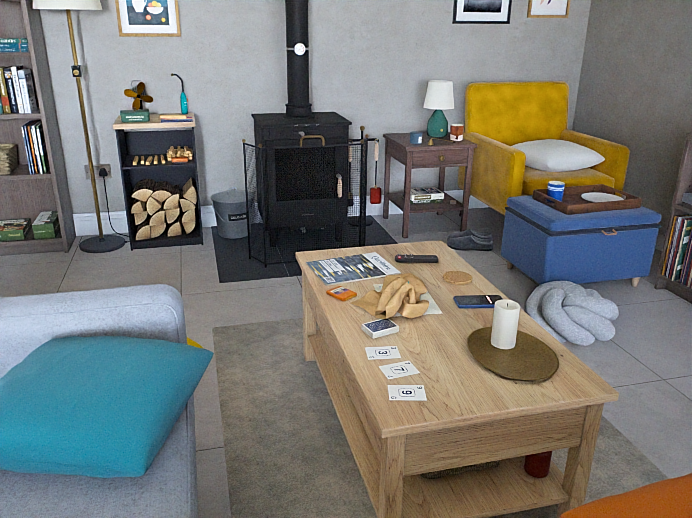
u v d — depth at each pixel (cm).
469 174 374.0
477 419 136.8
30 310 150.6
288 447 193.2
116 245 356.9
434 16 385.0
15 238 344.6
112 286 308.2
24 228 348.3
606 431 202.0
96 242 359.6
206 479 180.2
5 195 358.6
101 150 365.1
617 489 177.0
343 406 194.2
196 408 212.8
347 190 357.6
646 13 359.4
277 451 191.4
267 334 261.9
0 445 111.4
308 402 215.8
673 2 339.1
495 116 393.3
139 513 110.3
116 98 356.7
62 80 346.4
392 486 140.5
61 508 111.7
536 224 297.7
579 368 154.9
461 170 403.5
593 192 325.9
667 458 190.5
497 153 354.4
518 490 160.2
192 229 366.6
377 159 387.6
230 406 213.3
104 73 350.4
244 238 375.1
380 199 397.6
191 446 131.0
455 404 140.0
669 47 344.5
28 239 345.8
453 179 429.7
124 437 111.7
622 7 378.4
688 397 221.4
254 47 365.3
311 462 186.8
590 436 150.7
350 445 177.4
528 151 358.4
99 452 109.7
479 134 386.2
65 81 346.9
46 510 110.9
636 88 372.4
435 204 387.5
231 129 379.4
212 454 190.5
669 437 200.1
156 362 130.7
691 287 289.4
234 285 310.5
